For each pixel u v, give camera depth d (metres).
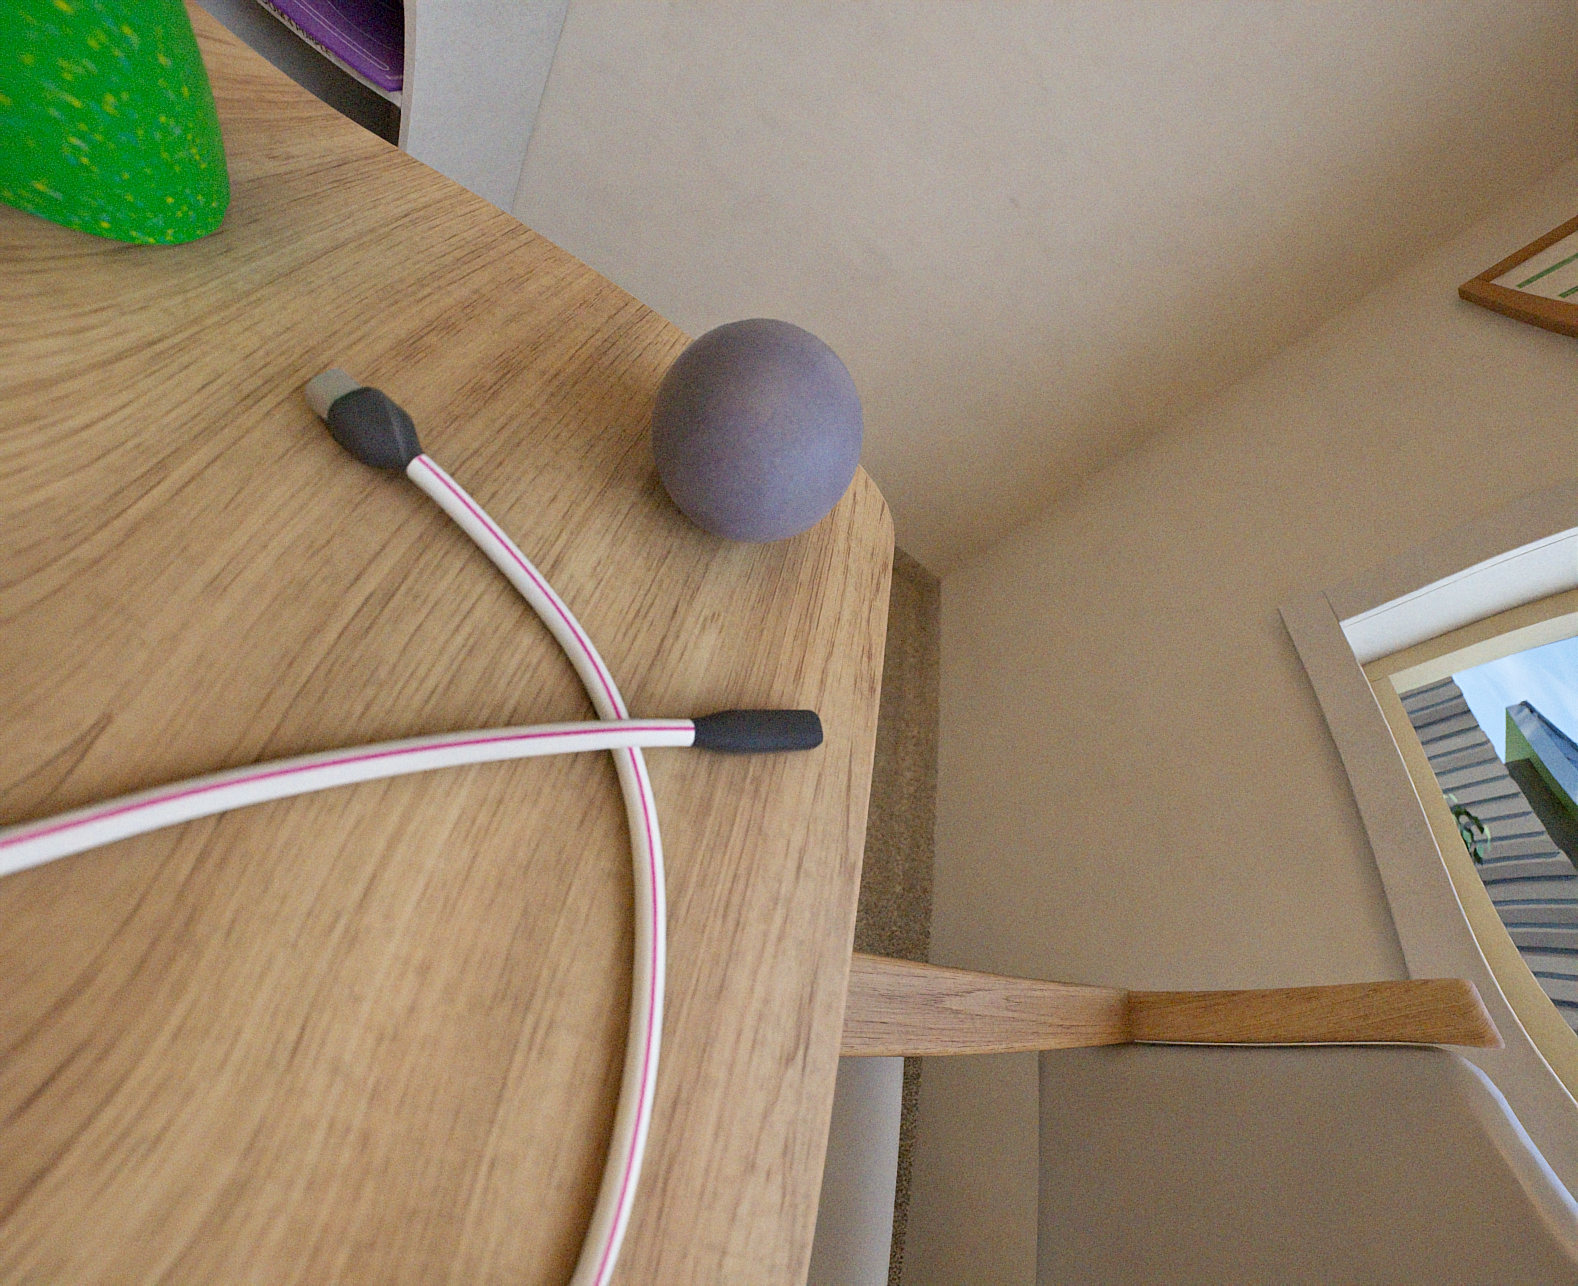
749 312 1.004
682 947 0.102
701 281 0.965
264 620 0.078
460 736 0.087
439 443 0.112
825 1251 0.327
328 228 0.111
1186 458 0.950
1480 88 0.498
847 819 0.141
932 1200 0.684
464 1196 0.063
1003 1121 0.674
